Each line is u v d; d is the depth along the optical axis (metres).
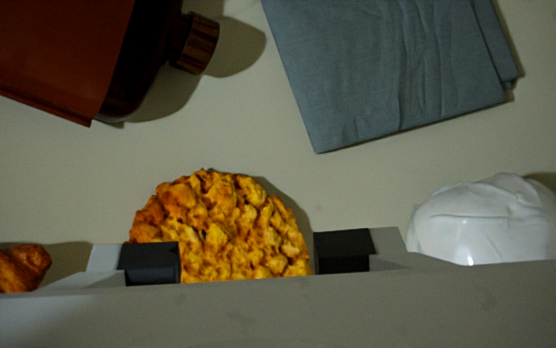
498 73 0.656
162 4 0.572
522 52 0.672
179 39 0.574
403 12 0.639
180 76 0.598
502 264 0.189
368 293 0.179
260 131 0.607
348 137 0.613
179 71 0.598
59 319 0.176
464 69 0.646
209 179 0.585
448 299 0.176
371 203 0.620
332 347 0.131
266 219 0.586
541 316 0.168
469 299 0.175
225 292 0.182
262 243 0.584
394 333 0.166
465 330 0.166
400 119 0.625
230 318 0.174
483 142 0.651
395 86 0.628
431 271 0.187
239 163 0.599
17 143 0.562
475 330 0.166
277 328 0.170
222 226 0.574
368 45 0.627
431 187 0.634
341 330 0.168
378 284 0.182
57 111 0.555
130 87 0.558
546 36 0.680
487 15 0.661
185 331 0.170
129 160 0.580
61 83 0.547
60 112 0.555
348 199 0.616
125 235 0.572
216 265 0.573
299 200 0.607
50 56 0.544
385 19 0.634
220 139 0.598
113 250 0.232
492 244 0.573
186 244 0.569
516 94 0.665
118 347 0.167
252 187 0.589
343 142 0.612
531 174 0.658
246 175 0.599
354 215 0.615
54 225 0.561
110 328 0.173
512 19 0.674
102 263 0.225
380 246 0.226
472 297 0.176
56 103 0.553
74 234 0.563
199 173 0.584
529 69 0.671
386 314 0.172
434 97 0.635
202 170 0.584
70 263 0.560
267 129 0.608
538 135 0.665
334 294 0.180
